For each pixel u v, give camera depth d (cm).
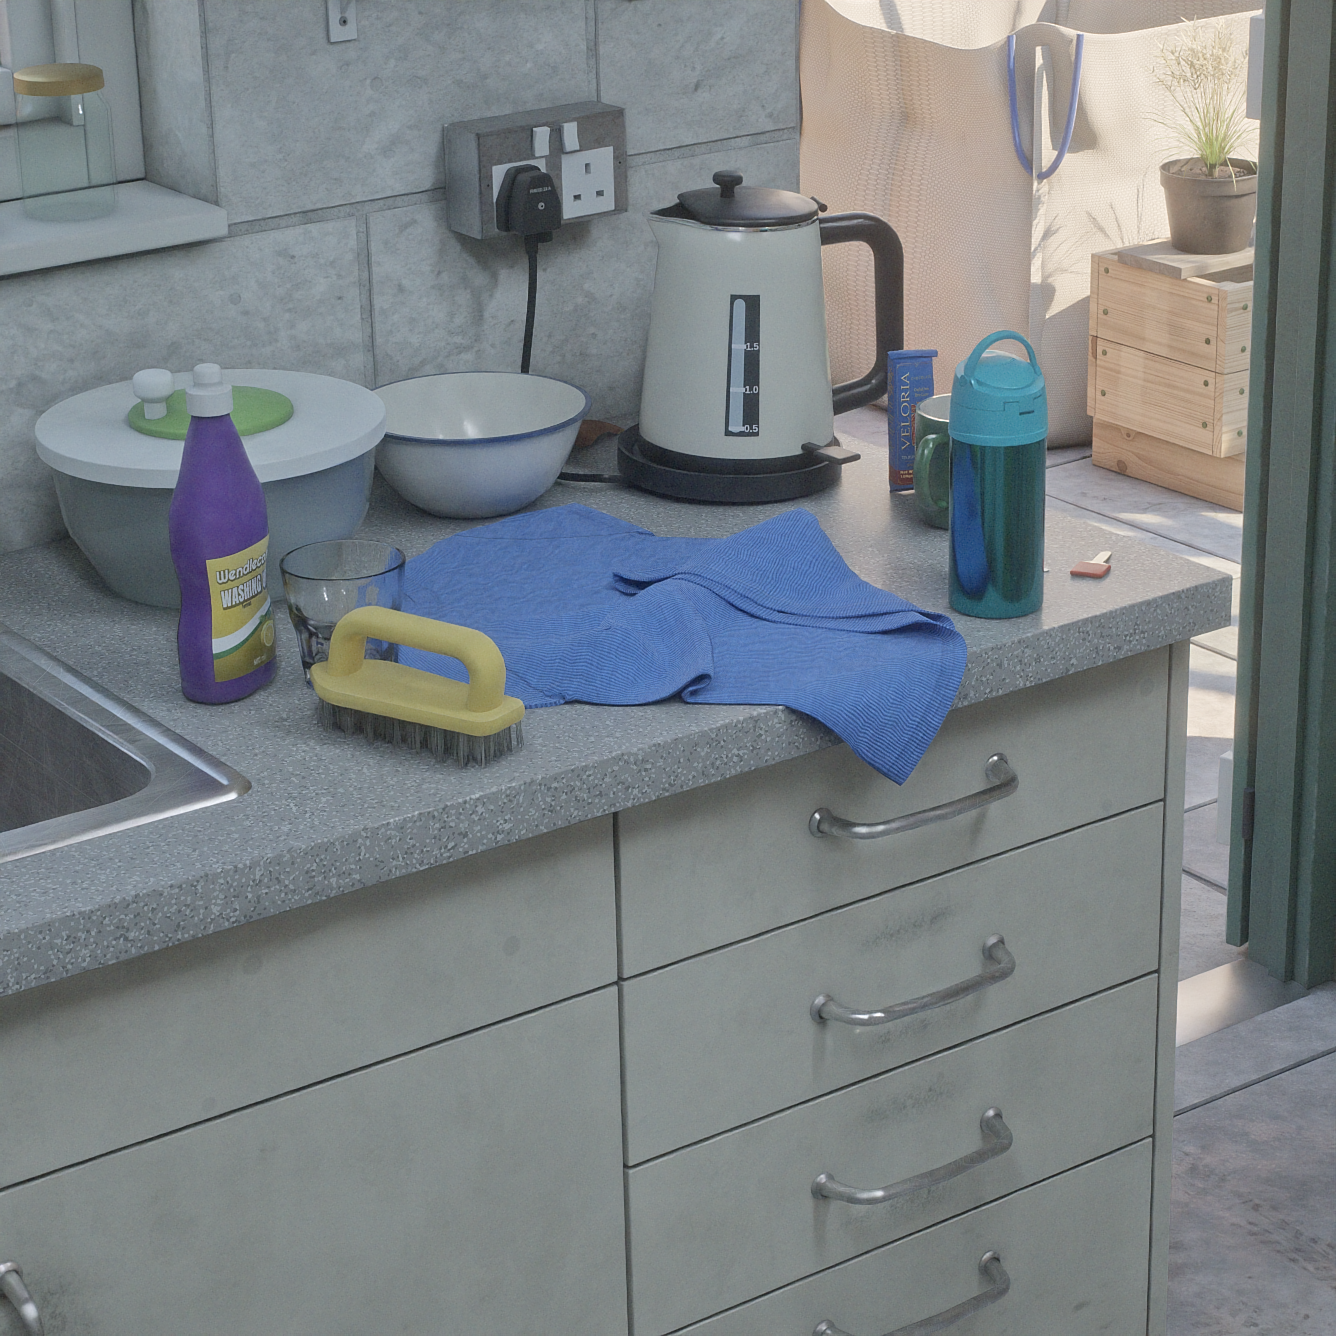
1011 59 552.5
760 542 240.5
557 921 218.5
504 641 231.1
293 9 254.2
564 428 254.2
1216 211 534.9
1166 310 538.0
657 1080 227.7
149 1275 207.1
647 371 262.0
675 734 215.2
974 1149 248.6
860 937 235.4
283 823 203.1
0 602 241.8
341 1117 212.5
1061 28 548.8
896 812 234.0
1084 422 573.1
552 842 216.4
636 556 247.4
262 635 223.0
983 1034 246.5
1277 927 379.5
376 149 261.9
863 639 230.0
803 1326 243.1
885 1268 246.5
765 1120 235.0
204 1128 206.4
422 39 261.6
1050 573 242.9
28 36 256.5
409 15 260.3
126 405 245.1
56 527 254.6
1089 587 239.9
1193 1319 315.9
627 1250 231.2
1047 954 247.3
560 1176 225.0
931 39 627.4
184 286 255.3
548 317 276.1
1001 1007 246.0
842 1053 237.6
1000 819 240.4
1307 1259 325.5
